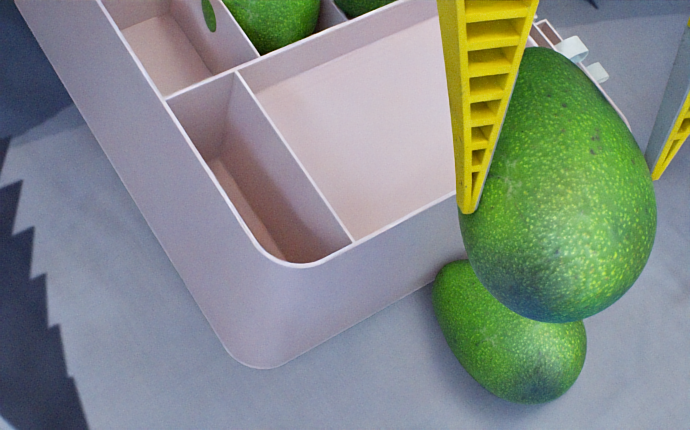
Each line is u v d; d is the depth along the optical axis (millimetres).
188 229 570
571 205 348
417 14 609
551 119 360
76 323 595
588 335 659
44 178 634
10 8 689
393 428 603
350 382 612
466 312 594
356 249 511
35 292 598
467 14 296
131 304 607
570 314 362
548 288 354
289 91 578
